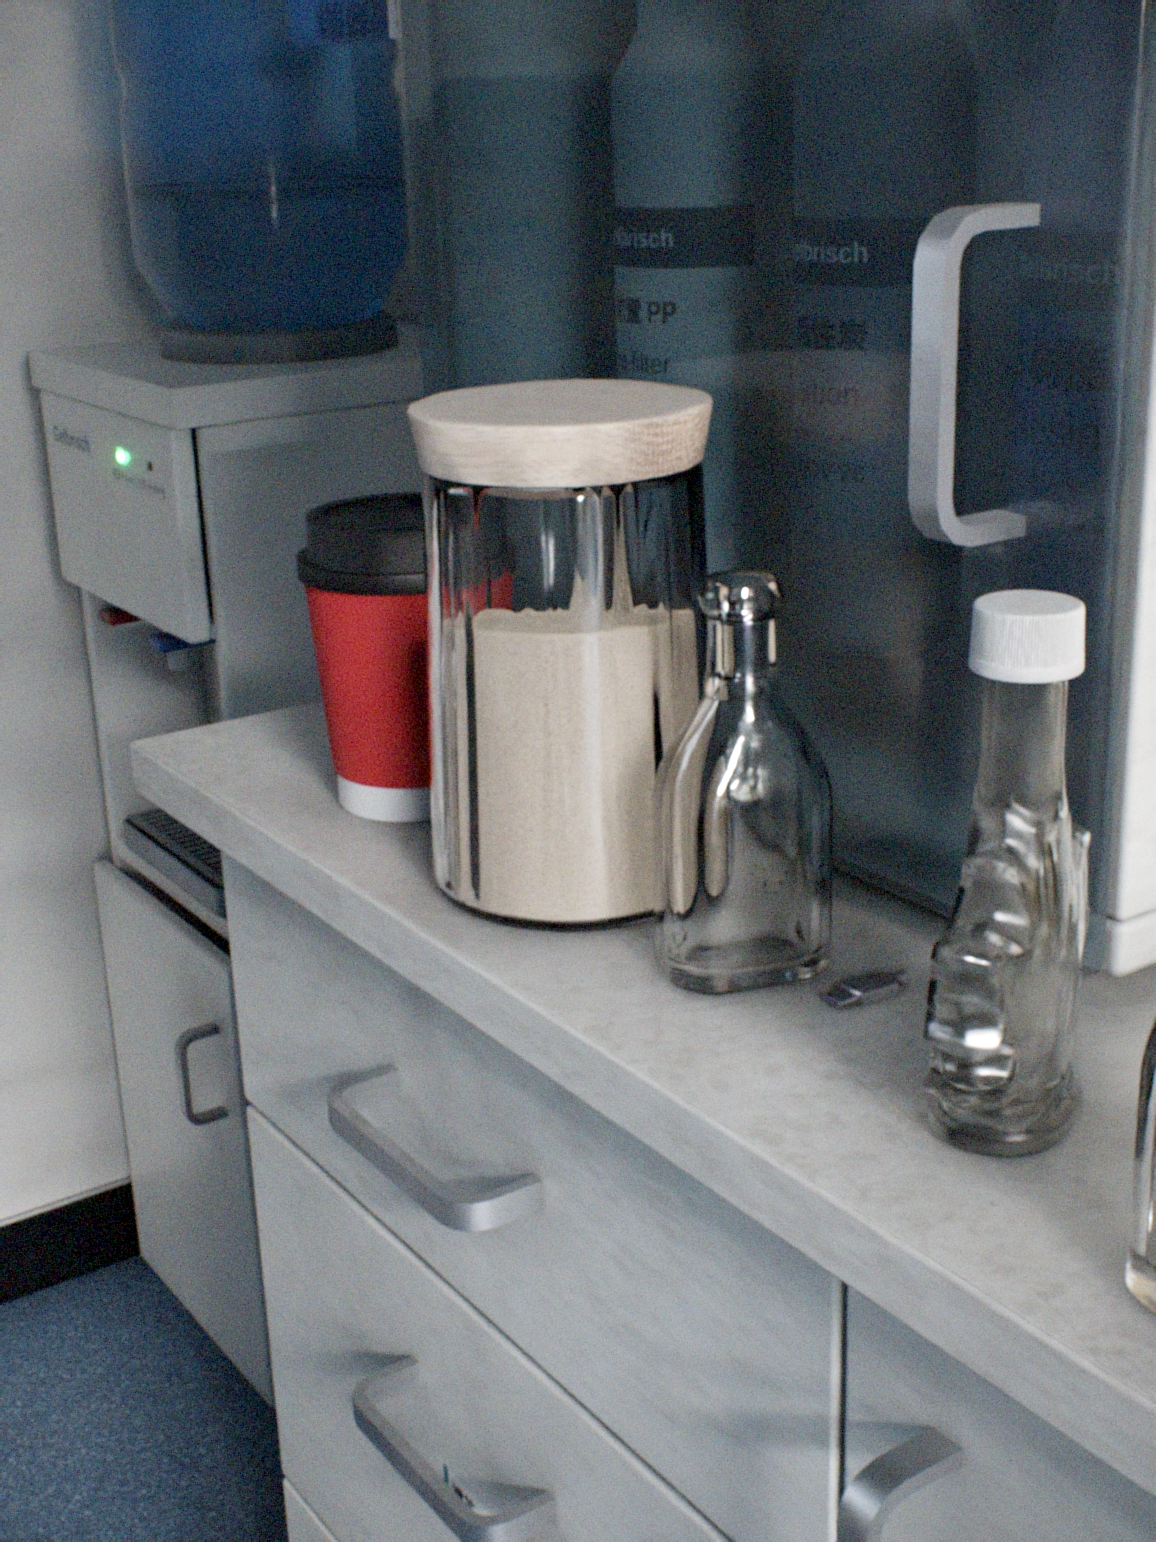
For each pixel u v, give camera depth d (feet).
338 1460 3.219
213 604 4.945
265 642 5.028
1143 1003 2.049
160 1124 5.995
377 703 2.554
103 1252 6.596
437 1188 2.398
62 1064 6.363
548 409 2.165
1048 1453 1.722
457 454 2.112
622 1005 2.082
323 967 2.836
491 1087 2.470
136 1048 6.033
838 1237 1.719
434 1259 2.728
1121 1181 1.724
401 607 2.496
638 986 2.125
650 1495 2.349
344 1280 3.027
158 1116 5.994
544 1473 2.580
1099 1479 1.673
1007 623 1.648
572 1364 2.447
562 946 2.229
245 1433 5.775
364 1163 2.863
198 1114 5.446
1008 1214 1.680
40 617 5.933
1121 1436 1.471
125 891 5.805
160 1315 6.347
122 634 5.838
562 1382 2.480
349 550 2.492
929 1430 1.849
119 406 5.015
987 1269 1.604
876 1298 1.691
